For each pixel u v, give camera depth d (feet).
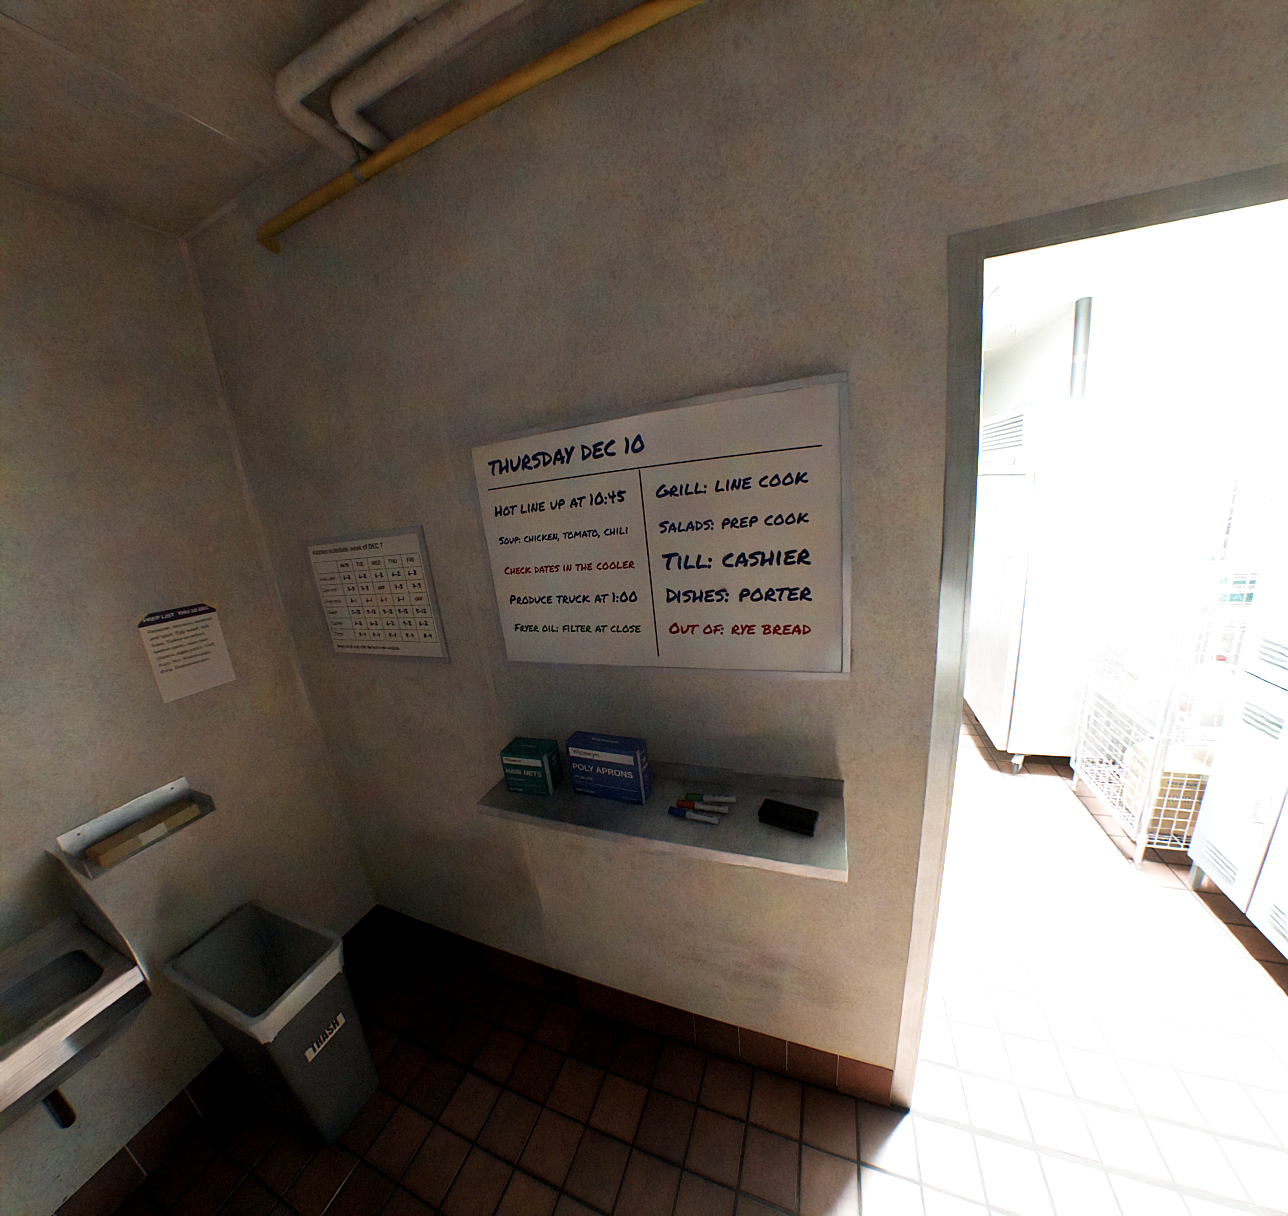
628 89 2.716
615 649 3.816
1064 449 6.844
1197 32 1.819
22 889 3.430
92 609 3.890
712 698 3.651
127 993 3.228
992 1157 3.620
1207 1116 3.604
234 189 3.913
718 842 3.140
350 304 3.919
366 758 5.629
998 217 2.266
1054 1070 4.124
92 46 2.544
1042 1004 4.696
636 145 2.791
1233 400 4.727
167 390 4.388
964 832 7.273
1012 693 8.042
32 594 3.542
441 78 3.104
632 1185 3.764
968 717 10.641
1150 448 6.000
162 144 3.316
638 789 3.591
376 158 3.196
